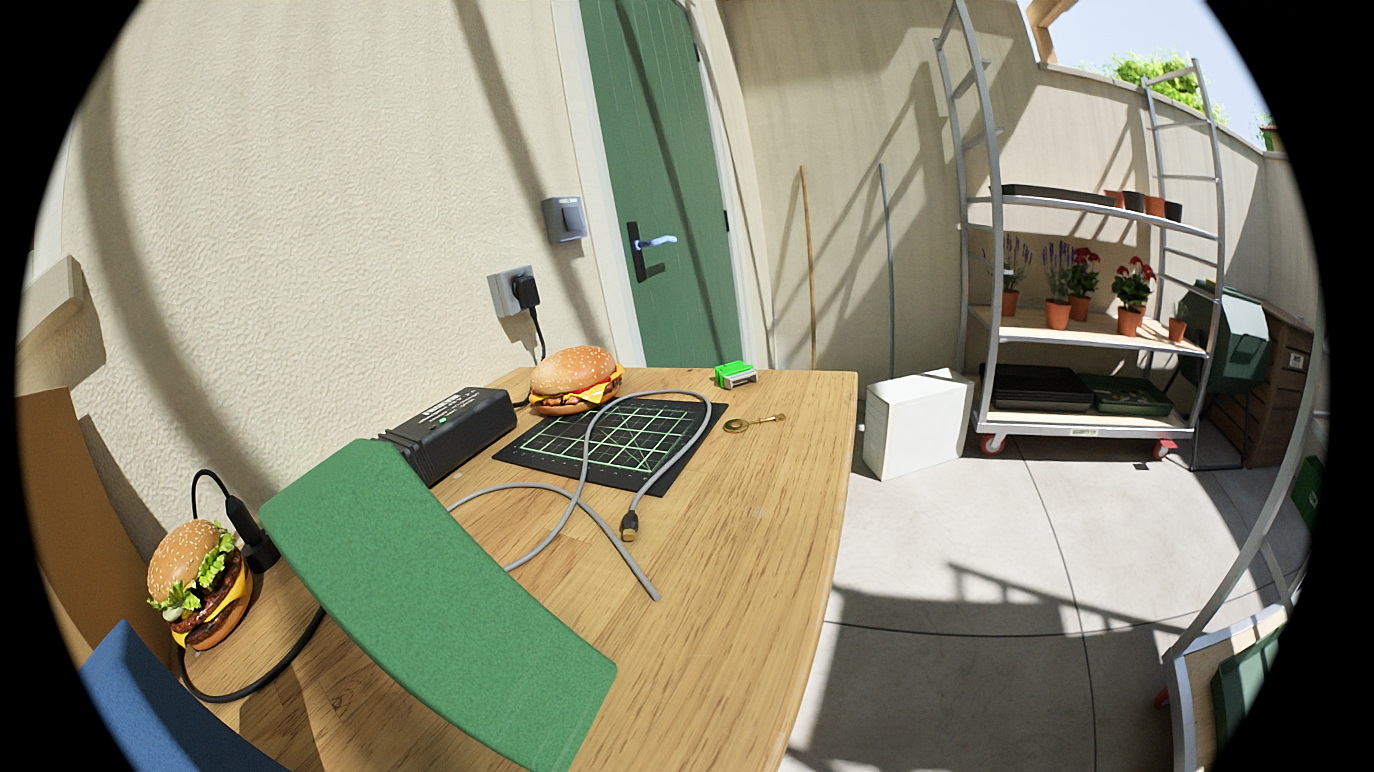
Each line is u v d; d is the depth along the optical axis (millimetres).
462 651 101
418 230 425
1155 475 812
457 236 482
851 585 1033
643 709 119
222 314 213
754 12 1390
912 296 1727
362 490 104
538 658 118
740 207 1589
